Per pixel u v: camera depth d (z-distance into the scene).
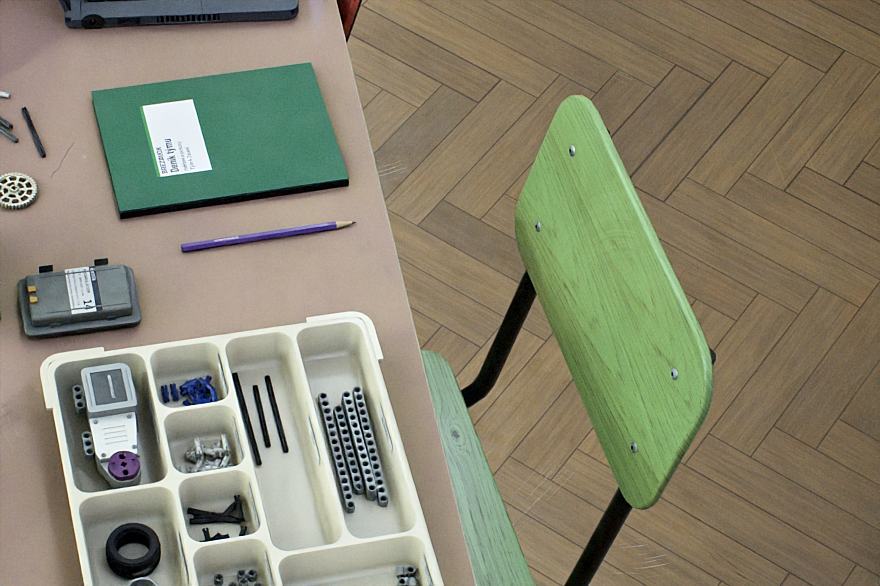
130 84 2.158
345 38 2.222
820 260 3.051
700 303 2.987
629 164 3.135
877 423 2.884
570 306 2.081
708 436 2.851
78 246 2.027
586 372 2.057
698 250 3.045
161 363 1.924
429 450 1.916
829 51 3.307
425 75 3.213
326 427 1.909
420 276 2.979
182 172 2.079
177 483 1.827
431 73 3.216
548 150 2.108
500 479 2.785
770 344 2.952
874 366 2.943
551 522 2.751
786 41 3.314
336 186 2.093
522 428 2.837
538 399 2.867
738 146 3.172
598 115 2.027
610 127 3.177
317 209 2.077
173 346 1.914
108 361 1.906
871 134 3.207
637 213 1.958
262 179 2.082
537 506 2.764
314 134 2.122
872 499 2.809
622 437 2.000
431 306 2.949
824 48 3.310
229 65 2.184
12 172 2.069
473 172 3.103
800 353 2.947
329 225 2.057
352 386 1.947
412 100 3.180
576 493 2.781
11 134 2.100
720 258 3.039
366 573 1.829
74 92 2.145
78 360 1.898
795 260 3.047
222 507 1.859
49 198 2.060
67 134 2.111
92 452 1.856
